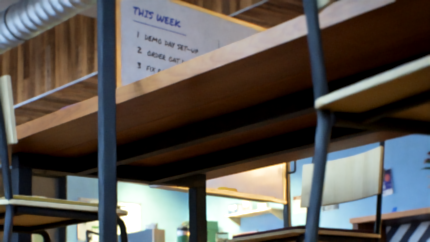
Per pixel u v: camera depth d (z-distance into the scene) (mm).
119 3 4639
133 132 2810
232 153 3041
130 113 2574
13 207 2396
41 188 11934
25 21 7952
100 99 2347
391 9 1798
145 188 12705
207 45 5052
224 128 2590
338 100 1389
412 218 7741
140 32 4721
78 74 9116
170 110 2546
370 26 1891
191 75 2225
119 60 4602
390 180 10281
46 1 7631
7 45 8413
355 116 1463
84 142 2944
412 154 10087
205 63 2185
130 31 4675
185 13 4958
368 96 1370
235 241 3390
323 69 1442
